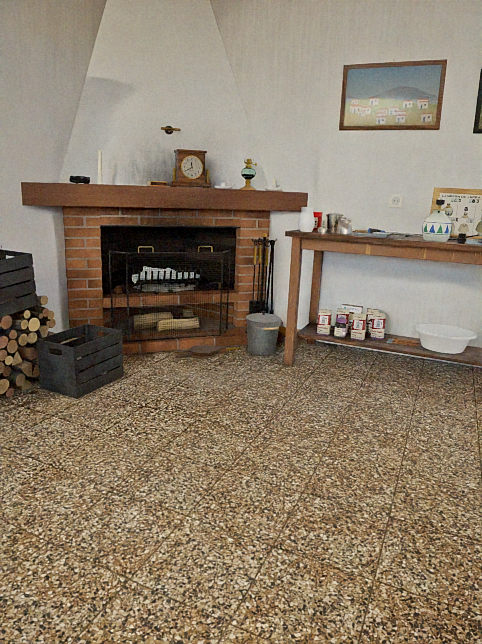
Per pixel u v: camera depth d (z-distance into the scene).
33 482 1.654
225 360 2.991
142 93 3.053
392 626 1.128
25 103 2.557
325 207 3.219
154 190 2.882
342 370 2.890
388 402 2.447
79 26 2.810
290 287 2.825
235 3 3.154
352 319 3.125
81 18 2.813
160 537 1.415
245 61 3.220
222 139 3.241
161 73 3.099
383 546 1.407
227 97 3.259
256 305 3.400
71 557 1.315
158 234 3.611
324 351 3.240
